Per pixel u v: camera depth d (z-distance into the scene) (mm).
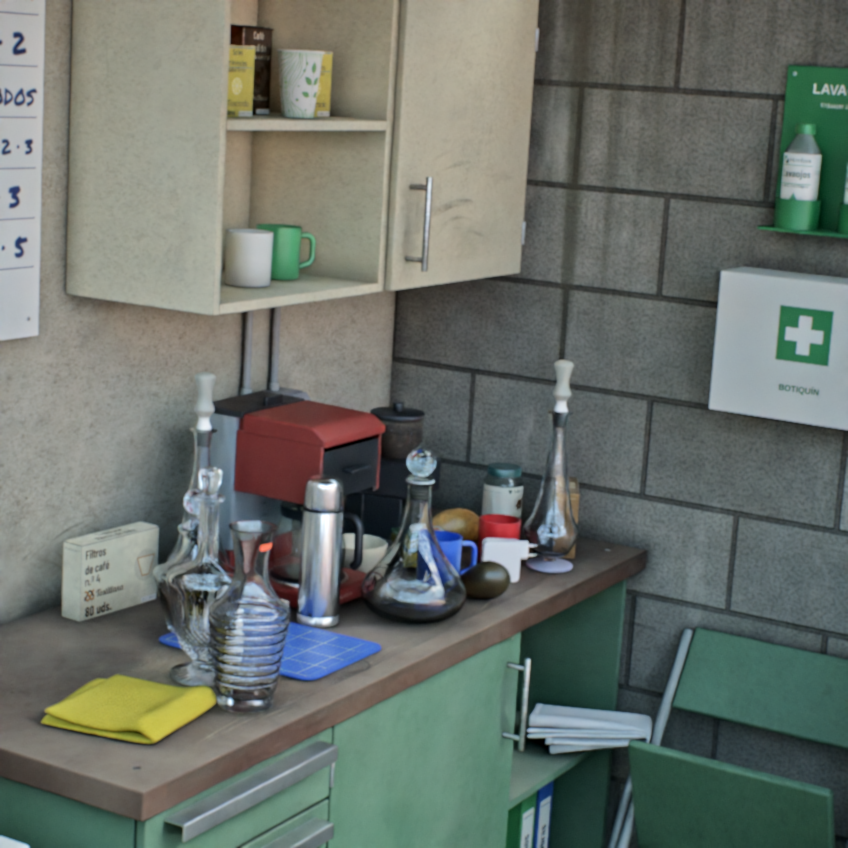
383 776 2884
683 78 3518
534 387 3769
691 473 3618
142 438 3231
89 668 2769
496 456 3836
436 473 3614
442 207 3383
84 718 2513
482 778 3195
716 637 3615
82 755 2429
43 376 2984
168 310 3242
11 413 2931
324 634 2987
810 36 3383
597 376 3694
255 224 3376
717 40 3473
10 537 2972
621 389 3671
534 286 3738
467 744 3124
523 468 3807
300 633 2985
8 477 2947
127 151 2891
